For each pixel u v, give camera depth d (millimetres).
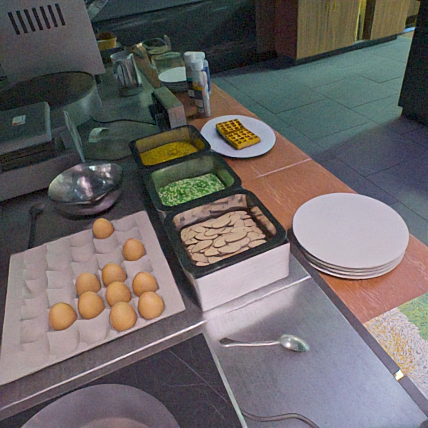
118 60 1383
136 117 1281
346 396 472
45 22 1417
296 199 888
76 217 851
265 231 657
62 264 719
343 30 4098
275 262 599
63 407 405
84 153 1107
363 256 664
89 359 557
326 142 2744
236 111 1341
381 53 4193
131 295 620
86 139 1185
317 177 950
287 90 3641
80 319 579
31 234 813
